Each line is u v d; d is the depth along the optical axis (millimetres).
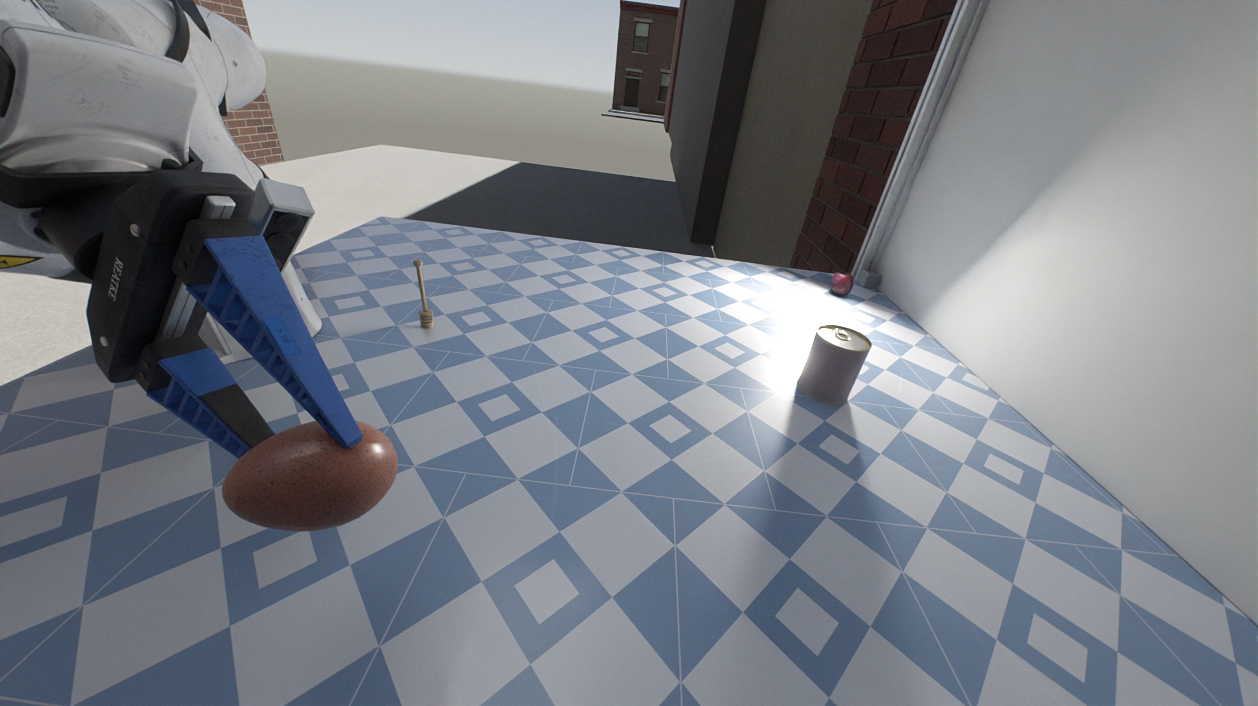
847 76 1534
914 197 967
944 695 308
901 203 1001
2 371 1504
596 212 4435
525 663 297
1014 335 672
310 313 613
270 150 4674
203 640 285
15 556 315
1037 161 667
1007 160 725
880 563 397
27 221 208
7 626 277
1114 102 562
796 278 1068
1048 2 678
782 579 373
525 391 559
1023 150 695
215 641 286
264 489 197
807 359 624
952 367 753
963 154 830
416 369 572
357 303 708
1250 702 324
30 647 269
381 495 238
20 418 425
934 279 870
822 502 453
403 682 280
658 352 682
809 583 373
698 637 325
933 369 738
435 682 282
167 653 277
